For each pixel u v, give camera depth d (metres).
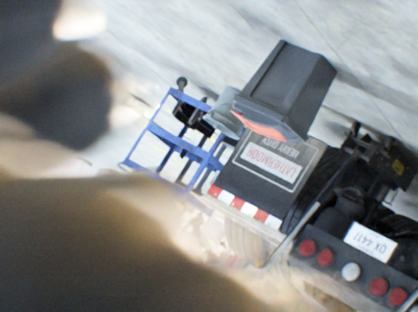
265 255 7.071
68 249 0.074
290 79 5.935
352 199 6.691
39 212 0.076
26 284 0.072
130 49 9.244
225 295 0.073
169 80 9.563
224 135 8.531
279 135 5.962
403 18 4.609
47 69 0.188
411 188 7.818
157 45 8.379
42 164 0.093
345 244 6.341
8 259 0.073
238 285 0.074
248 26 6.249
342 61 5.800
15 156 0.091
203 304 0.072
